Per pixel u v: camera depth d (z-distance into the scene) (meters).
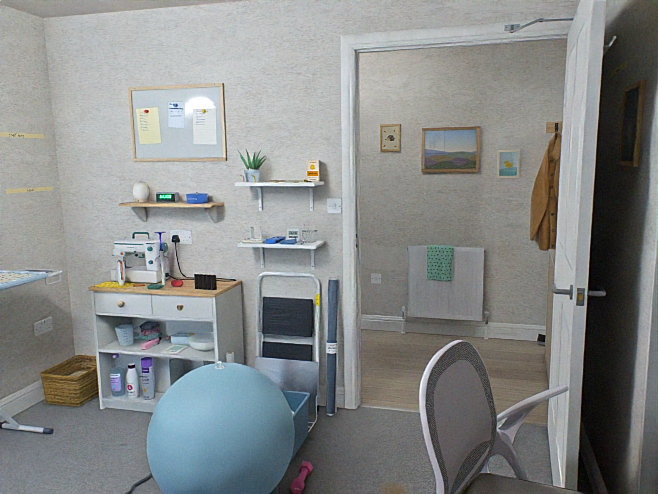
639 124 1.912
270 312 3.330
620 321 2.127
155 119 3.365
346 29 2.997
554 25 2.721
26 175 3.371
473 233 4.505
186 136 3.331
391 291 4.760
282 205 3.249
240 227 3.342
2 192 3.210
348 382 3.298
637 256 1.918
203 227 3.406
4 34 3.203
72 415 3.302
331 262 3.225
